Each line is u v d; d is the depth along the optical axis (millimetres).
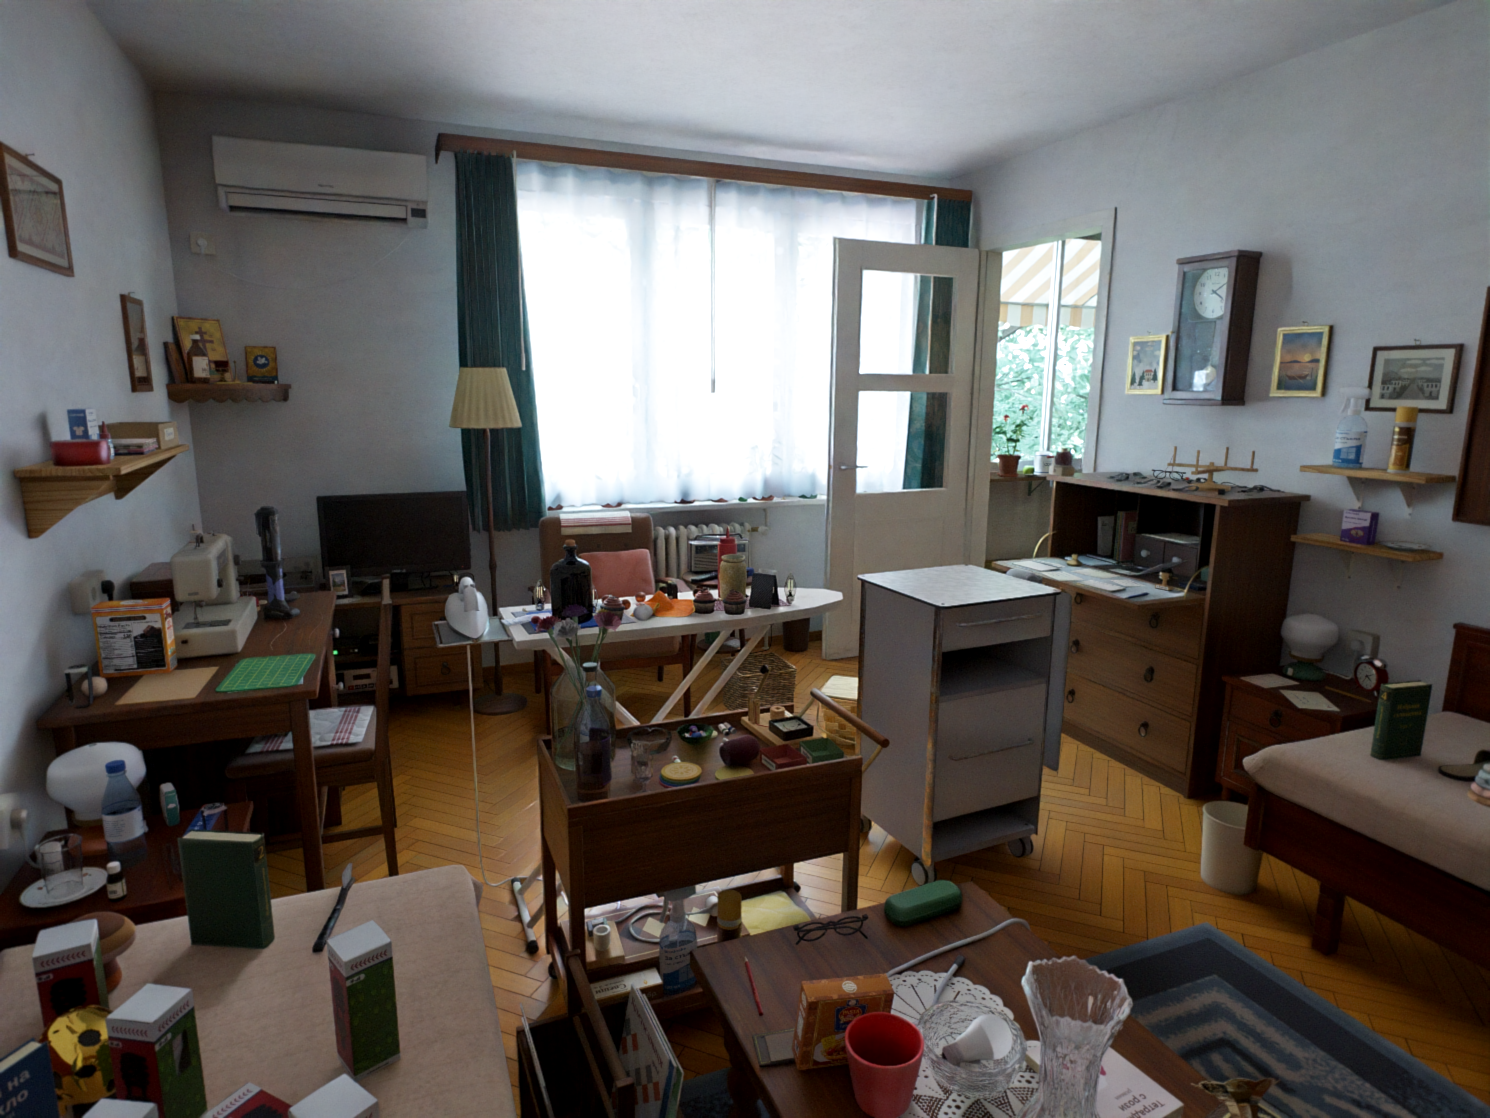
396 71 3287
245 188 3552
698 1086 1866
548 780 1980
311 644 2472
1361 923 2465
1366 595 2972
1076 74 3259
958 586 2649
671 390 4350
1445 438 2719
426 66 3232
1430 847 2028
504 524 4129
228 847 1474
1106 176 3891
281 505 3961
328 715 2724
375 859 2753
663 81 3373
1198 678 3119
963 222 4706
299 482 3972
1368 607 2968
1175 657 3208
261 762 2411
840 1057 1289
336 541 3829
